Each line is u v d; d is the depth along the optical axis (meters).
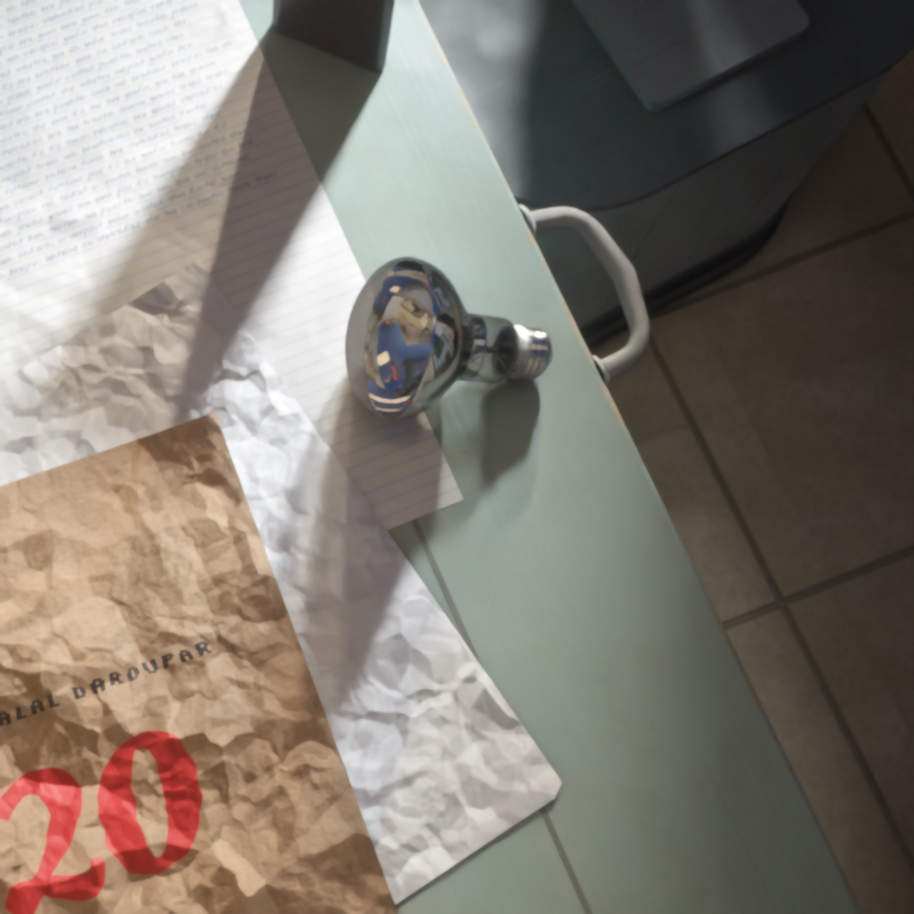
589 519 0.569
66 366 0.588
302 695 0.553
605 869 0.538
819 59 0.868
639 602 0.561
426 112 0.610
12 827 0.546
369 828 0.543
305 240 0.599
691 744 0.548
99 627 0.562
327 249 0.597
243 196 0.604
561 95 0.867
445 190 0.602
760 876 0.536
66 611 0.564
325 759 0.547
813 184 1.174
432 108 0.611
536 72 0.871
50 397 0.585
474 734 0.549
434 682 0.555
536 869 0.539
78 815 0.546
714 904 0.535
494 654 0.558
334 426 0.580
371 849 0.540
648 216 0.904
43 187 0.607
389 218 0.600
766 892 0.535
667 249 1.007
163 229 0.601
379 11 0.572
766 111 0.861
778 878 0.536
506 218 0.599
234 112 0.613
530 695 0.554
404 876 0.538
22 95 0.617
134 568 0.567
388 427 0.579
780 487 1.118
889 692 1.081
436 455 0.576
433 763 0.548
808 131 0.912
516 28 0.878
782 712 1.080
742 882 0.536
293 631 0.559
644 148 0.858
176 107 0.614
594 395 0.580
